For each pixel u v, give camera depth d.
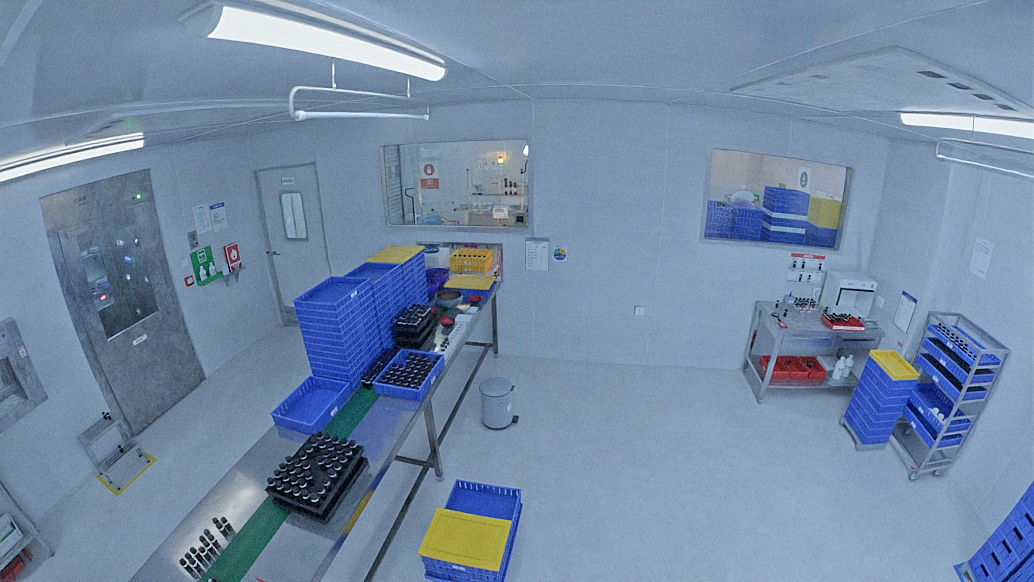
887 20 0.446
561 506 2.360
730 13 0.680
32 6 0.188
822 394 3.166
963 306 1.983
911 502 1.780
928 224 2.147
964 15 0.283
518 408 3.340
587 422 3.143
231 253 3.752
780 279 3.333
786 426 2.845
